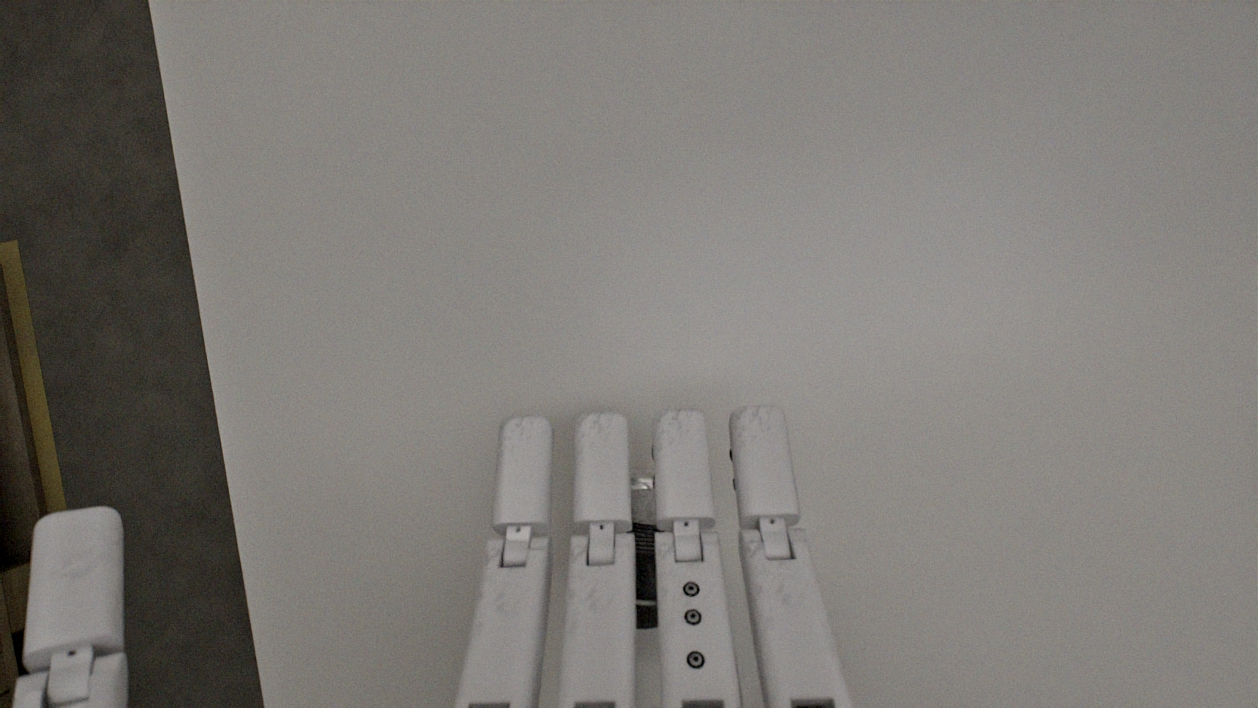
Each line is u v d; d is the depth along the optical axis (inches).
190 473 43.86
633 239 9.85
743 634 9.90
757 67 9.64
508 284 10.02
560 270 9.95
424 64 10.02
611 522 6.23
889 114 9.51
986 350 9.51
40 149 43.99
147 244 43.61
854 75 9.53
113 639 4.88
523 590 5.71
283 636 10.47
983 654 9.64
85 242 43.94
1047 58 9.32
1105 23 9.25
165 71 10.34
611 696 4.93
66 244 44.05
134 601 44.45
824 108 9.58
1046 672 9.58
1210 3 9.14
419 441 10.20
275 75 10.20
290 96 10.20
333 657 10.42
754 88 9.65
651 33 9.74
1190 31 9.17
